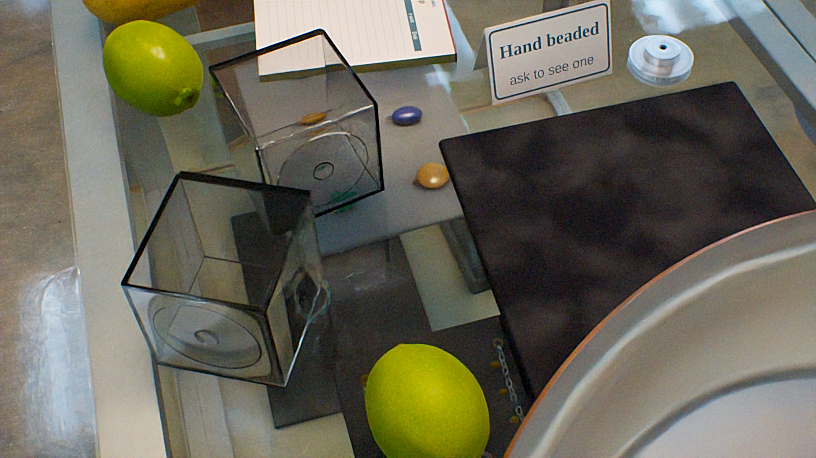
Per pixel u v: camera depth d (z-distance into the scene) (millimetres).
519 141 634
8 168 1952
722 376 232
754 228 196
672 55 669
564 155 625
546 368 528
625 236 583
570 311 550
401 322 1089
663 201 599
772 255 199
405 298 1109
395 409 461
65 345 1685
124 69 626
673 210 594
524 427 180
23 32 2218
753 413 233
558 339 539
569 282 563
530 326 545
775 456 230
